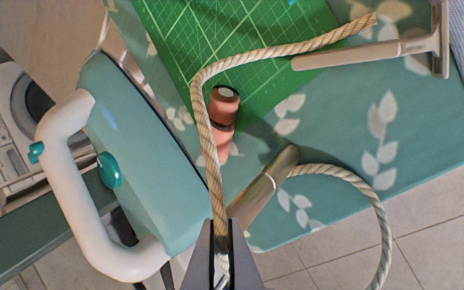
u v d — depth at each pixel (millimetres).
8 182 380
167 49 300
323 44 200
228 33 251
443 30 156
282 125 251
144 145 330
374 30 186
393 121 197
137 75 591
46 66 700
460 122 173
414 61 178
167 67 308
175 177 329
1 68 1398
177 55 294
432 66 171
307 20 208
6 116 1325
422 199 1024
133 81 371
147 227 325
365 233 1201
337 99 215
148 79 337
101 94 344
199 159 327
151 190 315
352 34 190
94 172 438
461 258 1003
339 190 237
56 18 650
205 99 290
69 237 413
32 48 724
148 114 354
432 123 183
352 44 197
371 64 194
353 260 1276
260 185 197
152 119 352
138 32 322
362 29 185
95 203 419
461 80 167
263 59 239
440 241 1030
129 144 326
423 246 1072
